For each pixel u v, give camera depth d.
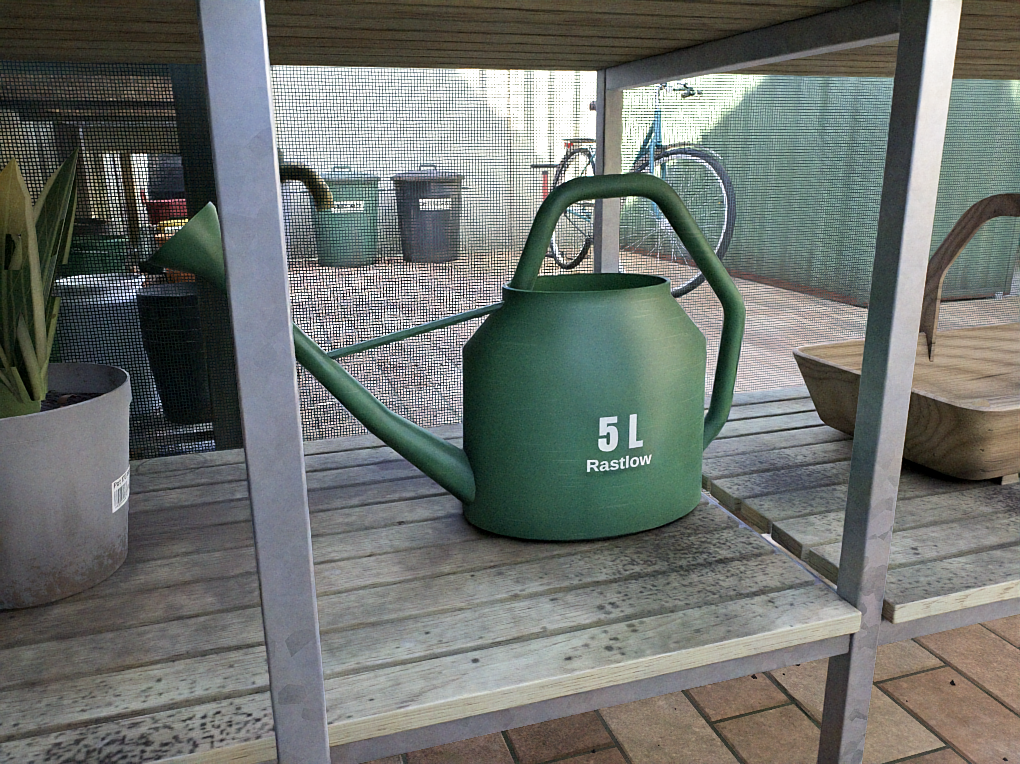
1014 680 0.989
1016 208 0.917
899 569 0.661
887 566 0.606
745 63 0.682
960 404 0.755
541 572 0.662
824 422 0.967
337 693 0.516
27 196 0.551
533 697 0.528
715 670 0.584
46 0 0.507
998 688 0.974
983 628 1.097
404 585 0.645
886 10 0.527
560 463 0.682
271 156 0.319
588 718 0.932
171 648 0.565
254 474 0.350
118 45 0.707
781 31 0.630
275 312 0.335
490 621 0.593
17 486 0.580
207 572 0.668
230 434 1.032
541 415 0.673
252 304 0.331
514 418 0.679
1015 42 0.764
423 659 0.558
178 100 0.928
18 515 0.588
